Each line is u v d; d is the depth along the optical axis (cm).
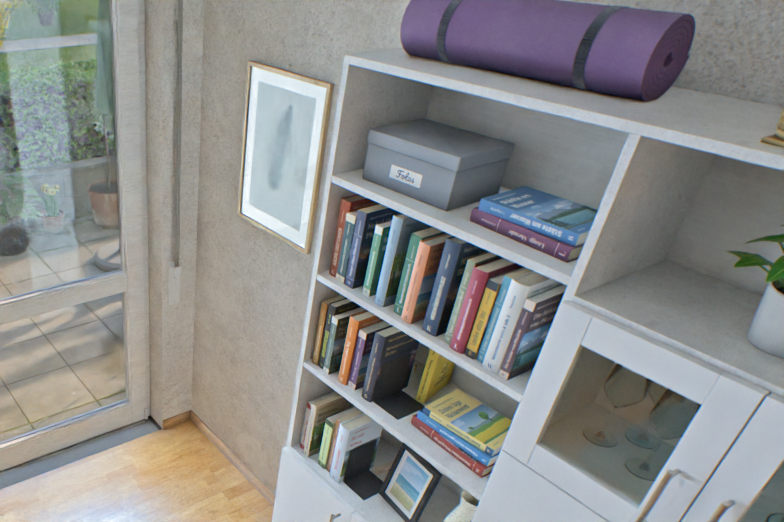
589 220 127.1
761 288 119.9
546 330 137.1
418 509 185.9
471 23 130.1
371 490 201.4
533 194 138.5
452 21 133.2
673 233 128.0
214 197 273.0
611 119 106.0
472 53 132.4
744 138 95.8
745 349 105.5
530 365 141.9
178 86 249.7
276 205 237.1
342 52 191.7
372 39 181.2
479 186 146.9
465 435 160.1
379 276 167.5
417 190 149.4
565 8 118.1
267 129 229.1
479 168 143.4
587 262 116.1
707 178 122.1
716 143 95.1
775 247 116.4
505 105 151.4
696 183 121.9
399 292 159.7
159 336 318.4
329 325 185.5
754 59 113.5
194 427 350.8
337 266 176.5
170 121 258.8
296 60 208.8
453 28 133.3
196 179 279.1
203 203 281.8
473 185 145.4
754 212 117.6
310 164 215.5
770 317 102.4
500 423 162.6
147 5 241.7
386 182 156.1
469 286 140.8
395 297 165.6
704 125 101.5
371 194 155.1
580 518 129.9
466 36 131.5
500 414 165.5
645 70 108.1
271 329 265.2
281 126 222.3
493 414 165.5
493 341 139.4
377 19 177.9
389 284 161.5
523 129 149.4
